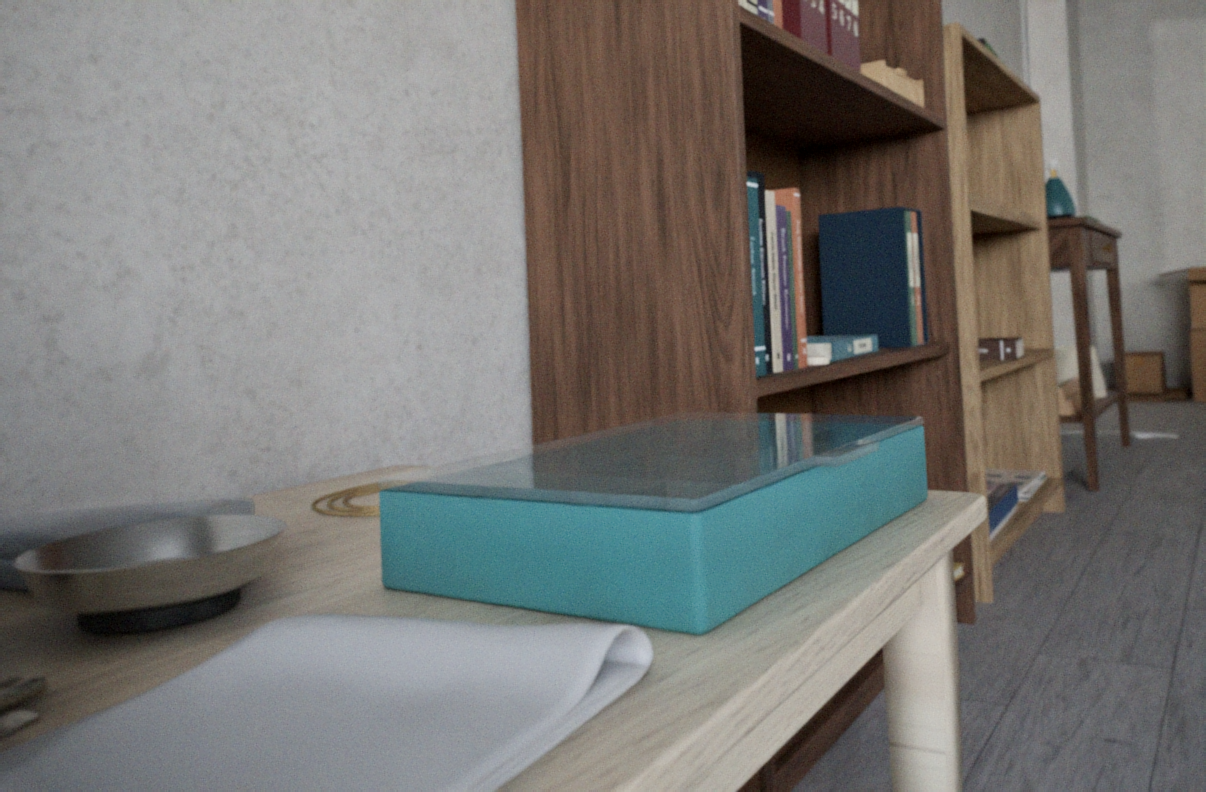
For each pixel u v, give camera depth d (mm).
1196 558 1955
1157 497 2550
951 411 1644
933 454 1657
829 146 1755
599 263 1037
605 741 294
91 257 691
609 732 301
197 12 774
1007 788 1074
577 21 1055
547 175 1072
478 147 1053
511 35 1114
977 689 1355
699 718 308
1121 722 1225
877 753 1176
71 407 673
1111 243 3317
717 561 395
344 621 372
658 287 1001
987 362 2018
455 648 343
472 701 312
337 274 881
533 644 334
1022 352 2186
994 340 2095
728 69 965
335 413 870
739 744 385
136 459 711
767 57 1125
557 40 1067
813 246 1768
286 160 841
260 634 371
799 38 1207
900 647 607
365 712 310
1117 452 3290
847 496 512
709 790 362
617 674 333
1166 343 5117
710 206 973
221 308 779
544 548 424
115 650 397
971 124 2547
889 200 1700
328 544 579
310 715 309
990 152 2523
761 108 1409
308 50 868
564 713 297
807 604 419
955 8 2948
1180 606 1664
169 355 738
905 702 605
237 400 787
